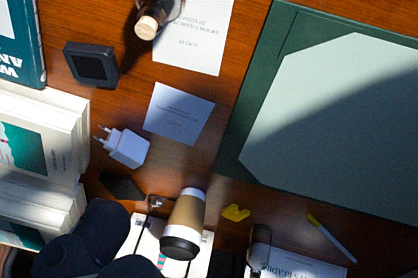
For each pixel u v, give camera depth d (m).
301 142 0.513
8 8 0.406
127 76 0.487
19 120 0.508
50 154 0.564
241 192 0.657
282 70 0.423
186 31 0.412
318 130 0.487
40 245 0.726
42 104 0.522
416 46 0.366
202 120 0.525
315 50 0.393
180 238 0.613
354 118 0.458
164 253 0.644
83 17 0.427
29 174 0.634
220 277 3.509
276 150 0.538
